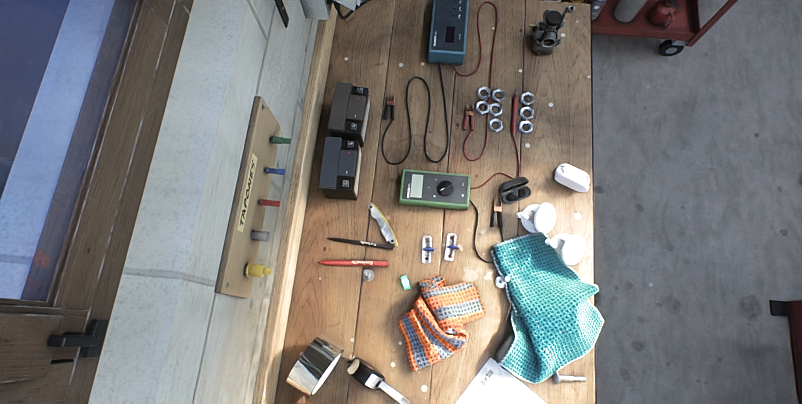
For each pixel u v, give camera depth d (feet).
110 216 1.628
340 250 3.150
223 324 2.148
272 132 2.468
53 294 1.418
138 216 1.798
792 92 6.610
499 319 3.012
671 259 5.986
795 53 6.780
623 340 5.722
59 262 1.431
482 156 3.321
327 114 3.428
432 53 3.387
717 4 7.026
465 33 3.403
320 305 3.052
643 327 5.761
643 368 5.631
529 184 3.259
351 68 3.530
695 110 6.553
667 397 5.539
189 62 1.981
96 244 1.570
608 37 6.894
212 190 1.910
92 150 1.530
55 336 1.343
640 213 6.157
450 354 2.917
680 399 5.531
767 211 6.142
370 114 3.423
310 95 3.177
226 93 1.957
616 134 6.469
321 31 3.315
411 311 2.897
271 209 2.686
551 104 3.425
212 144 1.876
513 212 3.206
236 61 2.027
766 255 5.984
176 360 1.741
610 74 6.726
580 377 2.884
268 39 2.389
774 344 5.686
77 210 1.485
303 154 3.060
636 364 5.644
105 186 1.588
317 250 3.152
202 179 1.836
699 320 5.775
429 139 3.363
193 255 1.798
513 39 3.580
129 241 1.758
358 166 3.171
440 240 3.159
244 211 2.173
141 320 1.690
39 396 1.384
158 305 1.704
